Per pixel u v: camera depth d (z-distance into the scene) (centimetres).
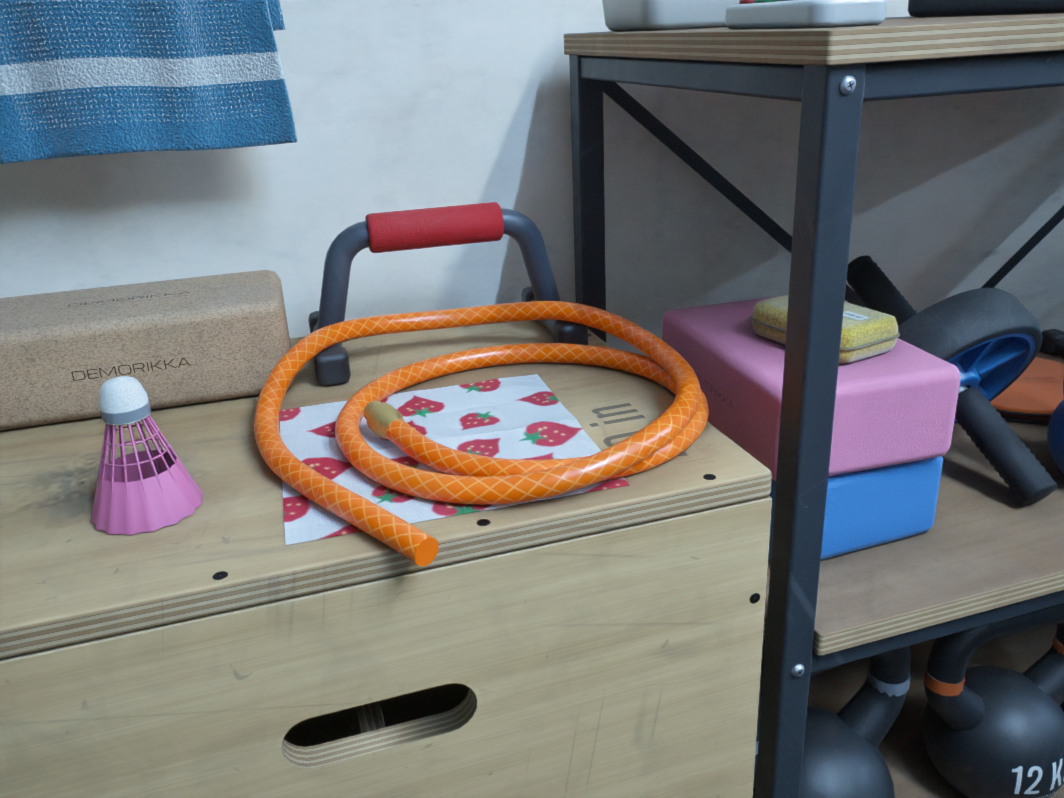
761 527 56.6
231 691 48.9
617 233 96.1
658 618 56.6
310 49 80.5
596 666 56.4
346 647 50.2
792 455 57.5
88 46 68.4
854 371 66.8
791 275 54.4
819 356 54.5
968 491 80.2
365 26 81.3
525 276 94.5
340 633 49.7
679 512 54.1
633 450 53.0
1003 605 67.5
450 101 85.9
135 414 51.1
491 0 83.8
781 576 61.2
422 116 85.6
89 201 79.3
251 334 68.2
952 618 66.2
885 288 87.1
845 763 82.6
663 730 60.2
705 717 61.0
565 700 56.5
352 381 72.8
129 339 65.8
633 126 92.4
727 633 58.9
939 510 77.4
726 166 97.3
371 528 49.0
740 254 101.6
